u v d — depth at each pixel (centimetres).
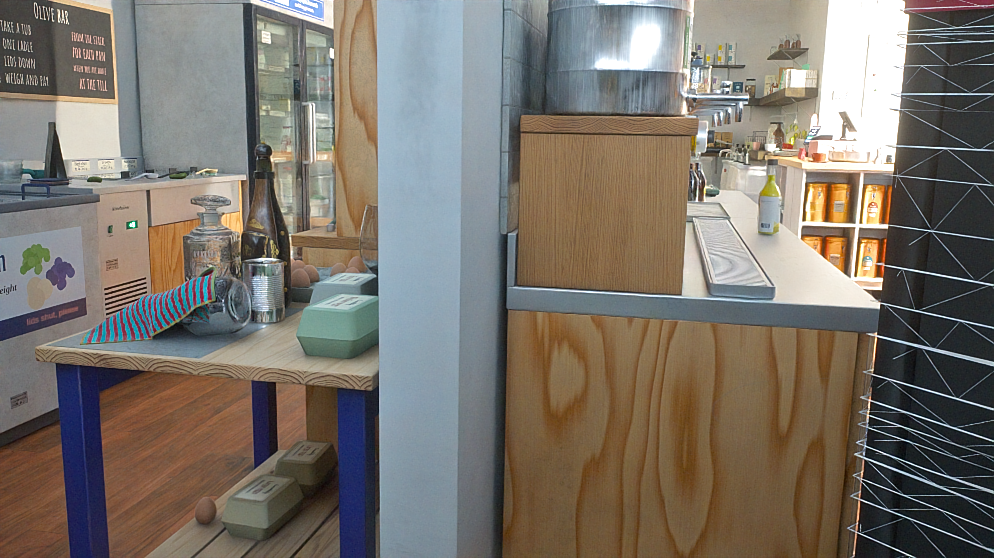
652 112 132.8
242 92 450.9
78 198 321.3
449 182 110.9
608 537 141.1
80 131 422.7
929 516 49.5
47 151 367.3
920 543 50.1
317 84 528.4
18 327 294.8
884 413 50.9
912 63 47.6
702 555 138.0
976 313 46.4
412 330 115.6
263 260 154.8
